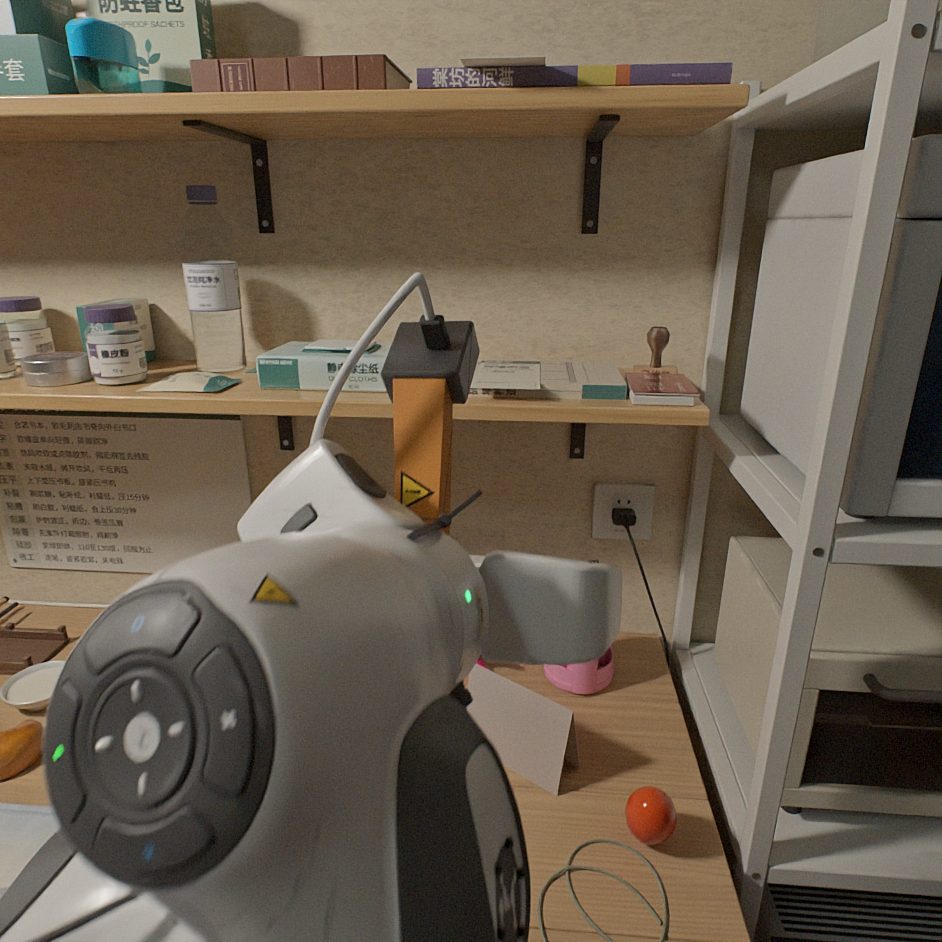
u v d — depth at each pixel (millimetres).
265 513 325
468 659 292
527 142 840
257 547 204
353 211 886
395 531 284
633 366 921
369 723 189
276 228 901
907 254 495
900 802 699
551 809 733
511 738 783
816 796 706
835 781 735
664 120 695
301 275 919
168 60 760
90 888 219
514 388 729
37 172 904
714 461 955
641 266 877
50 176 905
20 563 1110
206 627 166
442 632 262
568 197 857
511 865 227
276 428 997
